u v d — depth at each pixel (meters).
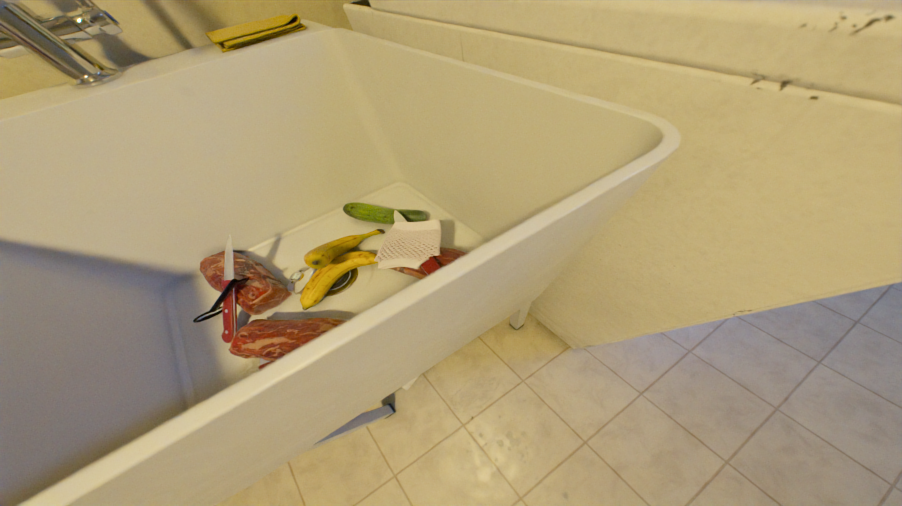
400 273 0.453
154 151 0.345
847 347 0.764
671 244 0.249
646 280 0.315
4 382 0.253
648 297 0.337
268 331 0.363
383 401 0.810
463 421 0.757
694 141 0.174
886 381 0.708
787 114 0.135
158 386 0.350
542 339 0.869
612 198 0.139
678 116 0.170
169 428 0.079
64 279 0.368
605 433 0.707
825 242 0.162
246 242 0.511
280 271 0.485
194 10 0.359
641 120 0.150
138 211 0.383
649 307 0.352
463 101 0.254
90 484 0.073
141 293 0.442
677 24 0.141
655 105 0.175
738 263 0.214
